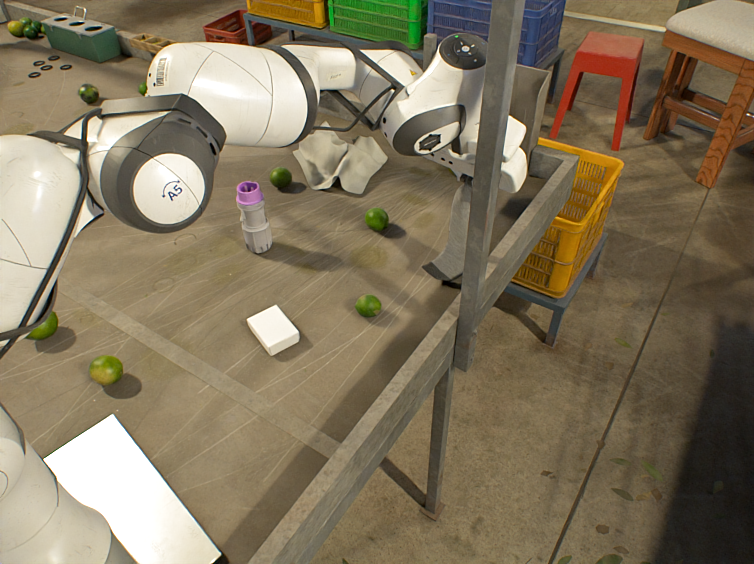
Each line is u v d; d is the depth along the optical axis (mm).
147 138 523
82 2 4935
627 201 2580
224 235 1335
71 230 546
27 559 688
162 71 575
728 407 1776
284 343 1063
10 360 1076
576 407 1793
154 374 1041
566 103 2879
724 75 3496
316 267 1243
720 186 2642
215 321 1134
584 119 3147
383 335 1093
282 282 1211
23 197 514
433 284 1192
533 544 1492
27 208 517
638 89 3393
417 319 1121
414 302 1155
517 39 692
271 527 829
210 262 1266
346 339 1089
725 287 2161
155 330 1121
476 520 1543
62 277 1243
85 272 1254
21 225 517
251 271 1240
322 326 1115
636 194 2617
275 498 861
